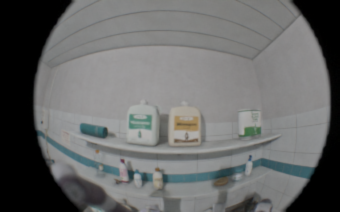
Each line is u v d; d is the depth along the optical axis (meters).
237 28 0.625
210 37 0.783
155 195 0.459
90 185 0.118
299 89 0.429
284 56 0.539
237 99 0.874
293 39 0.377
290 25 0.343
